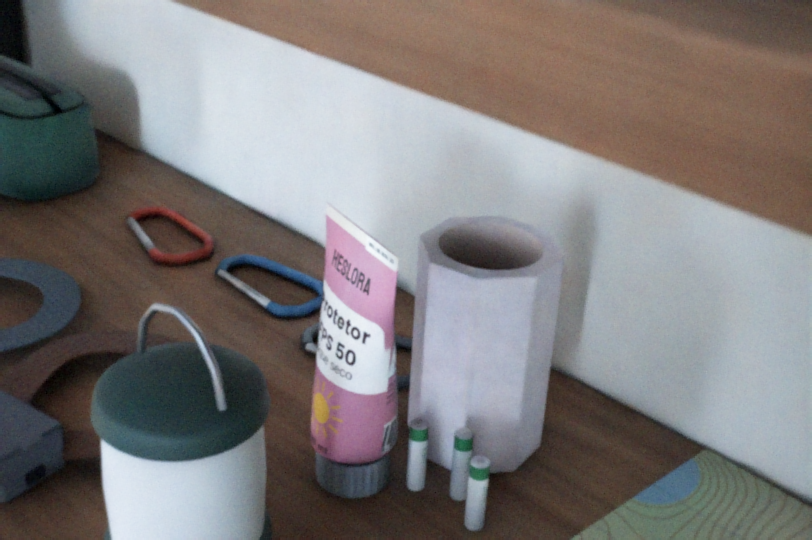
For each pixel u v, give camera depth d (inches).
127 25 38.82
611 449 25.87
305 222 34.92
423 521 23.34
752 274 23.95
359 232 21.74
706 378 25.67
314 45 7.59
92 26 40.54
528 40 6.25
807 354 23.59
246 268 32.88
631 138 5.96
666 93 5.71
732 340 24.84
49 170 35.85
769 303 23.87
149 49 38.28
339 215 22.32
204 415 18.03
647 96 5.80
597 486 24.64
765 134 5.39
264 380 19.24
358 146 31.96
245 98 35.17
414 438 23.53
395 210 31.67
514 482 24.62
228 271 32.66
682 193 24.58
